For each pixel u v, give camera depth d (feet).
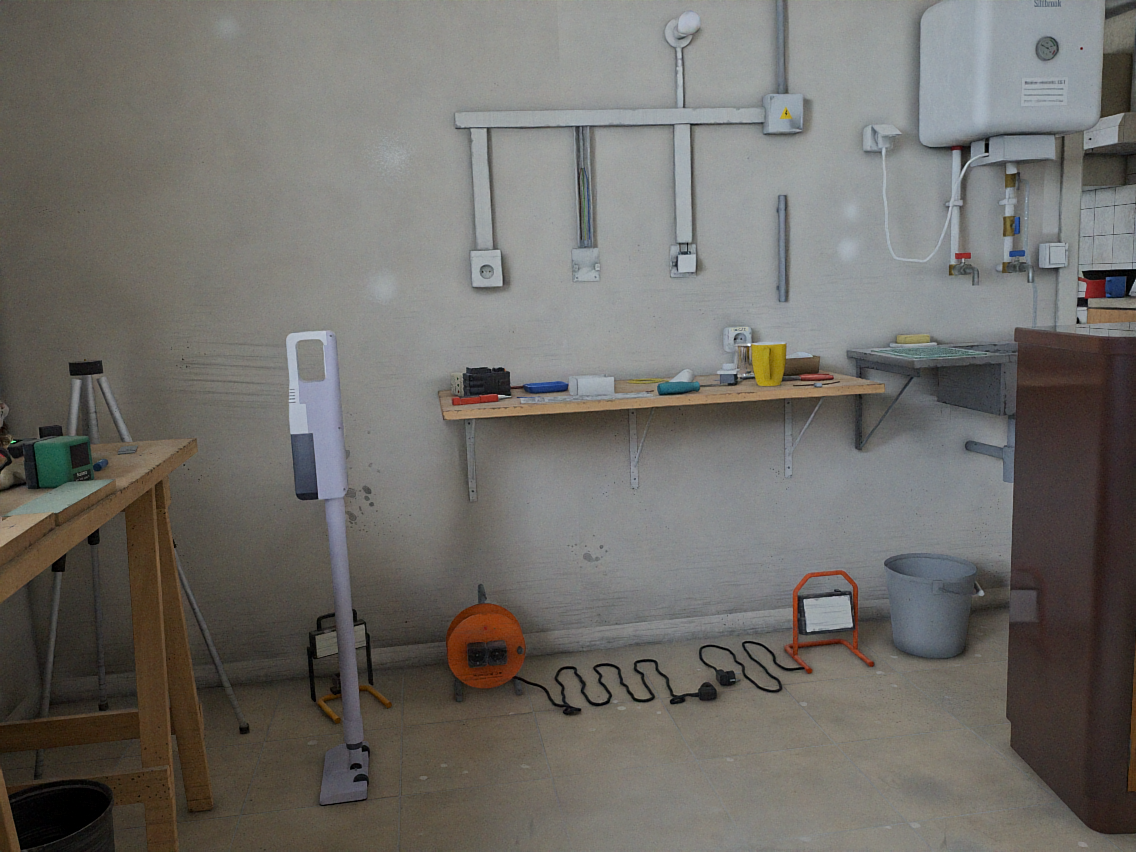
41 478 4.919
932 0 8.897
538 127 8.511
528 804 6.625
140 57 7.927
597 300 8.824
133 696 8.723
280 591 8.766
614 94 8.572
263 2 8.011
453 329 8.658
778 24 8.643
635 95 8.602
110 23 7.855
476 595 9.062
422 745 7.538
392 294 8.529
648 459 9.128
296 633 8.847
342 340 8.520
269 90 8.120
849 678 8.432
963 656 8.799
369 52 8.199
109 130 7.973
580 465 9.032
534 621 9.190
